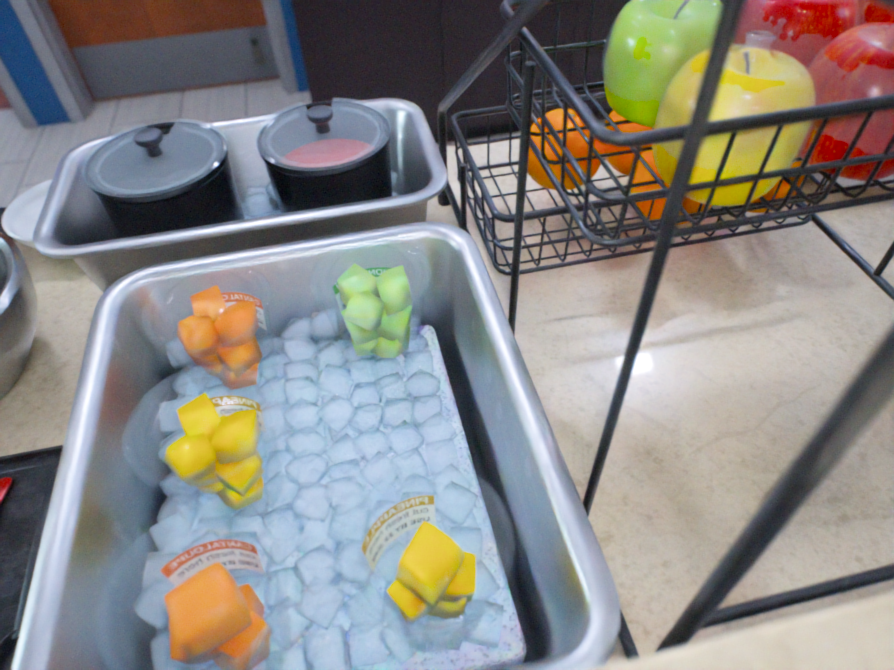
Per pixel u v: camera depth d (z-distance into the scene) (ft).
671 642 0.866
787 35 1.161
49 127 8.927
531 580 1.169
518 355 1.232
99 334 1.306
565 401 1.564
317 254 1.483
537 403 1.152
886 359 0.418
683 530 1.326
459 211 1.932
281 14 8.586
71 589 0.968
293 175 1.617
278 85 9.599
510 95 1.306
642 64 1.140
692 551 1.295
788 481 0.543
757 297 1.791
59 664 0.899
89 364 1.250
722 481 1.401
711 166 0.996
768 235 1.977
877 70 0.982
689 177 0.637
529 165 1.886
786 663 0.497
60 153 8.433
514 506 1.227
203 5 8.753
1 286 1.710
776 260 1.896
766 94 0.927
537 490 1.080
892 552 1.281
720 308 1.766
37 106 8.756
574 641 0.886
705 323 1.729
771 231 1.990
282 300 1.544
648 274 0.741
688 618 0.796
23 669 0.870
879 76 0.981
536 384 1.603
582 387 1.592
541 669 0.850
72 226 1.660
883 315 1.729
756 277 1.848
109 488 1.147
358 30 6.752
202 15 8.841
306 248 1.478
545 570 1.084
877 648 0.503
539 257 1.679
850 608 0.525
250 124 1.902
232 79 9.557
